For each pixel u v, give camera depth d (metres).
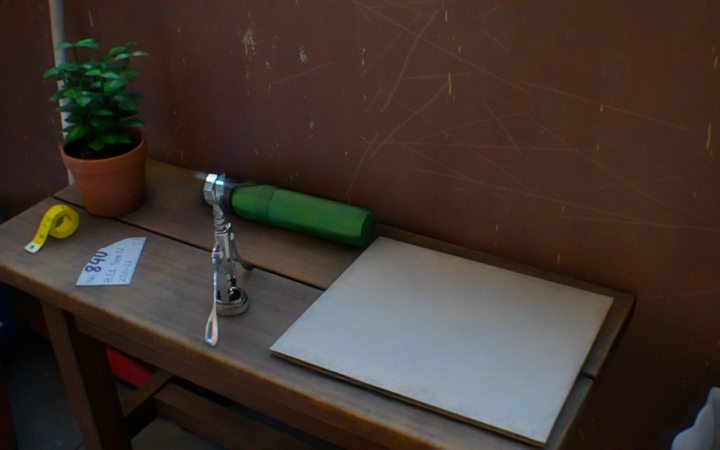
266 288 0.979
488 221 1.042
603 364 0.858
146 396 1.254
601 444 1.118
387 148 1.069
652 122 0.871
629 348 1.021
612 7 0.835
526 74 0.921
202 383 0.976
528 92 0.930
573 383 0.819
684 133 0.858
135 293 0.975
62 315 1.047
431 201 1.073
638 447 1.087
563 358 0.843
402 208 1.103
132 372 1.450
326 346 0.870
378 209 1.125
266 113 1.147
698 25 0.798
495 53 0.928
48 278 1.004
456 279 0.967
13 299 1.726
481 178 1.017
